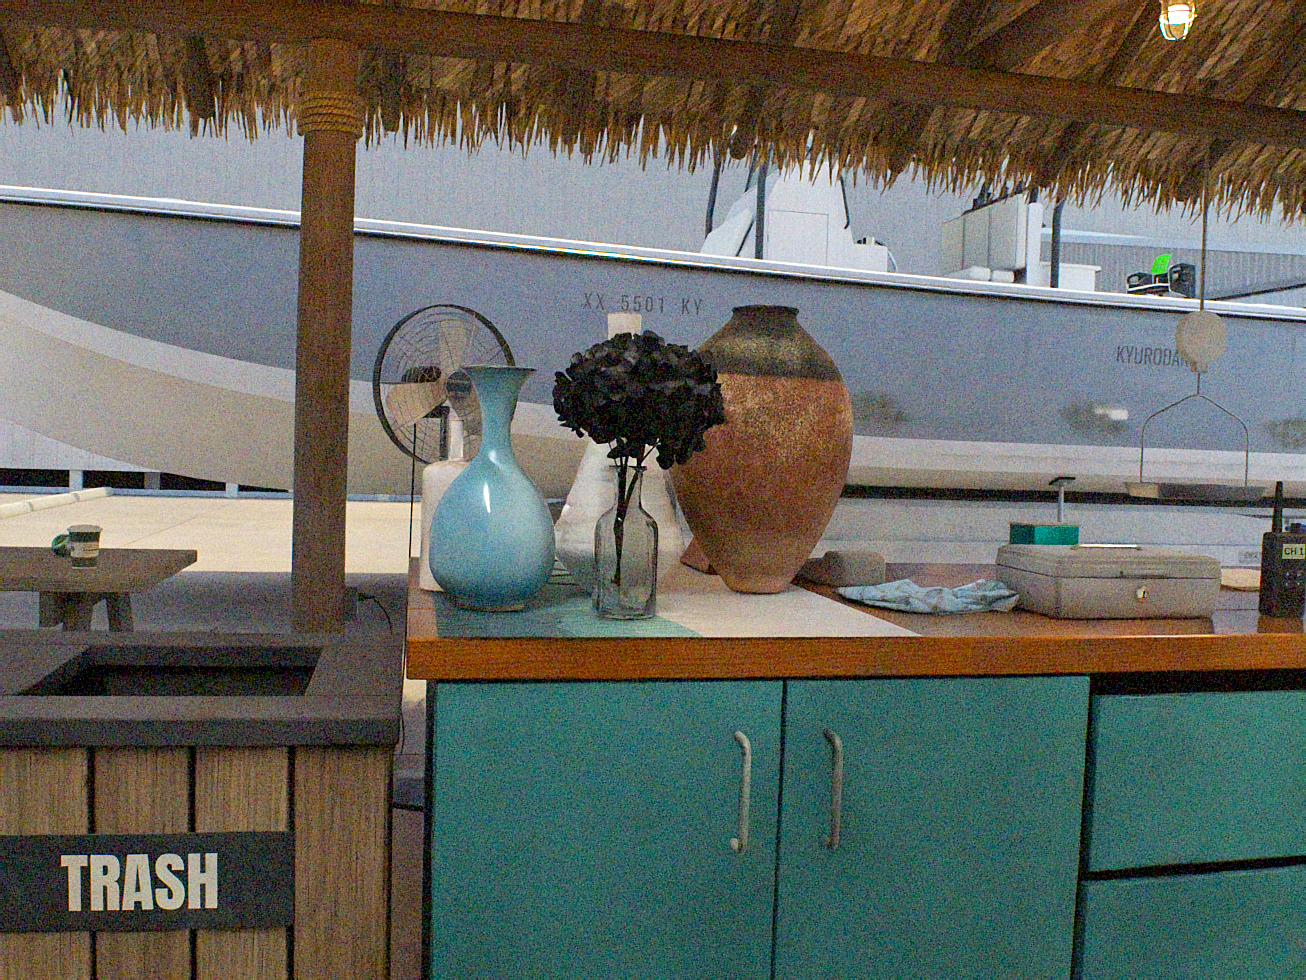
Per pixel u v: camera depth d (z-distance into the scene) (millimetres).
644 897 1243
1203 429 6868
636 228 19688
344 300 3791
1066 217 21263
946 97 4191
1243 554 7370
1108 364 6687
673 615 1381
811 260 7453
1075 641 1326
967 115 4844
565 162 19388
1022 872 1332
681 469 1564
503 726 1204
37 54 4197
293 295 5810
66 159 17838
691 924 1255
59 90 17773
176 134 18157
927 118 4718
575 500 1524
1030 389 6610
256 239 5733
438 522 1353
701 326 6194
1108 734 1348
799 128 4849
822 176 7442
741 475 1506
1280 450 6996
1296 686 1943
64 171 17838
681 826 1247
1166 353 6754
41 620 2802
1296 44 4505
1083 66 4662
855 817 1287
